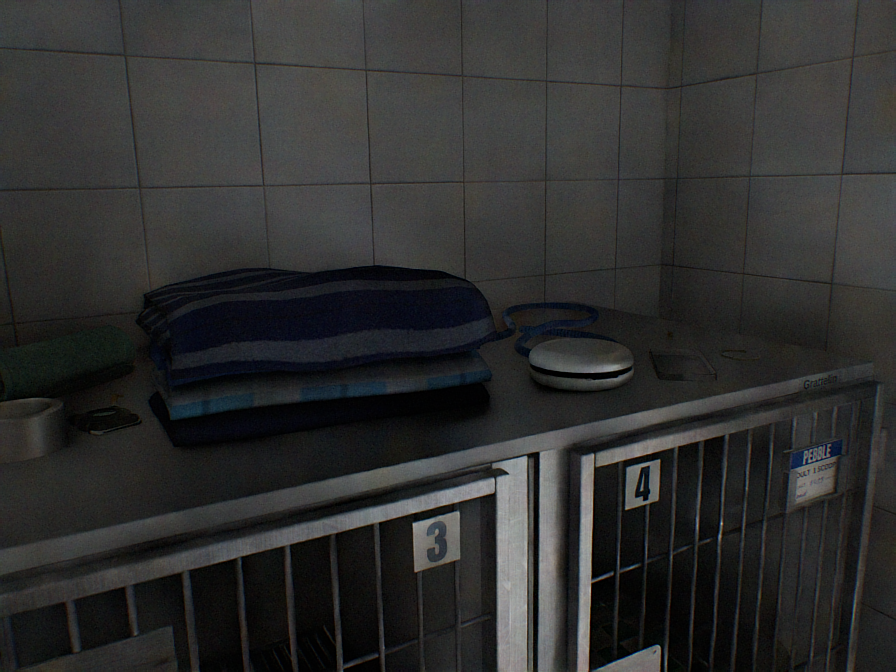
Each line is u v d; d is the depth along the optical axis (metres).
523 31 1.453
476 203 1.471
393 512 0.660
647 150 1.661
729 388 0.908
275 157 1.263
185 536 0.596
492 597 0.745
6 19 1.046
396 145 1.366
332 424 0.784
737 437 1.231
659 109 1.657
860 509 1.045
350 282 0.786
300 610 1.414
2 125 1.066
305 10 1.243
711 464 1.288
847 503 1.068
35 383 0.872
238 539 0.594
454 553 0.699
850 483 1.060
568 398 0.879
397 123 1.359
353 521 0.642
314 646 1.376
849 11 1.276
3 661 1.172
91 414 0.811
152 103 1.156
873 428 1.014
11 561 0.537
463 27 1.389
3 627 0.525
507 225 1.516
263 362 0.702
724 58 1.515
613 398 0.875
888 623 1.349
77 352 0.933
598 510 1.587
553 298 1.608
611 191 1.632
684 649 1.307
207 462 0.695
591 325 1.327
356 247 1.364
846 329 1.352
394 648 0.701
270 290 0.751
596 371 0.886
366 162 1.344
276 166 1.266
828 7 1.308
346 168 1.328
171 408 0.713
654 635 1.349
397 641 1.163
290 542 0.616
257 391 0.744
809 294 1.409
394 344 0.775
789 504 0.930
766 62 1.431
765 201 1.470
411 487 0.693
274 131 1.254
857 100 1.283
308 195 1.303
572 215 1.592
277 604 1.388
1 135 1.067
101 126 1.127
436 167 1.414
